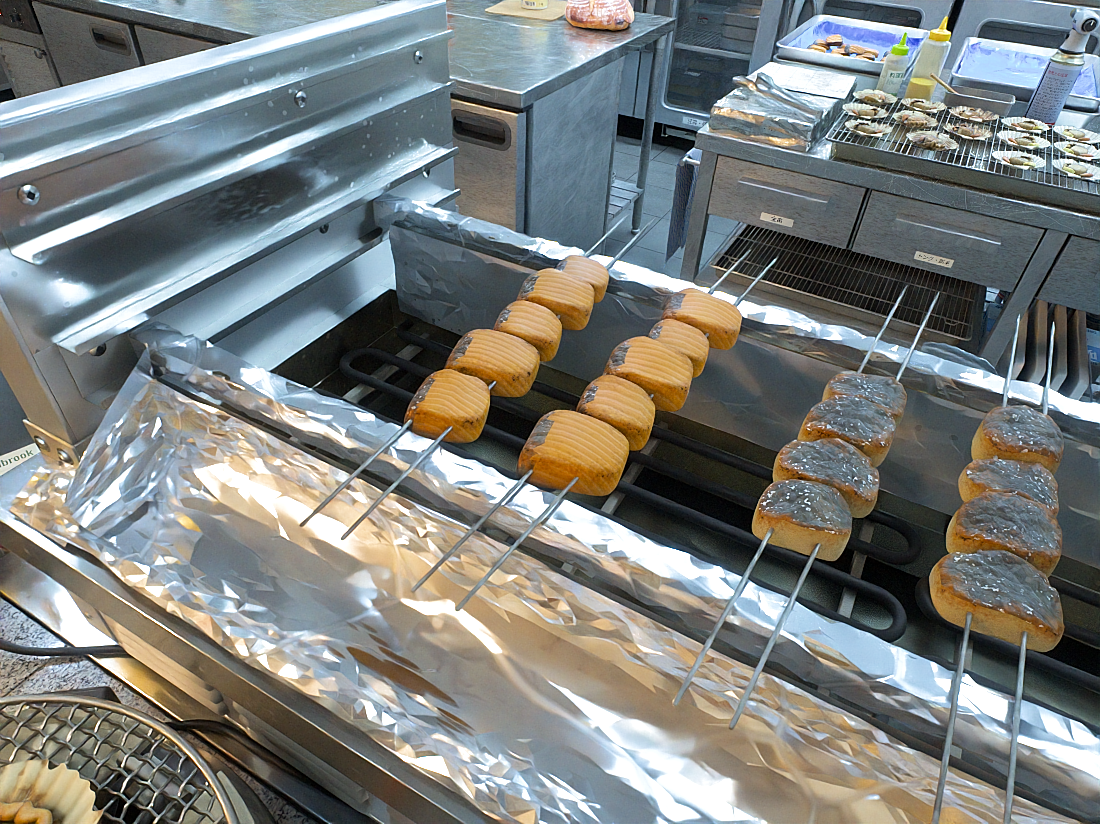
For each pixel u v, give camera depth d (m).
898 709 0.326
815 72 1.809
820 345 0.533
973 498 0.396
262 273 0.593
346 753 0.385
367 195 0.641
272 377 0.469
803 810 0.347
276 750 0.513
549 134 1.977
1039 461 0.424
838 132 1.553
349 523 0.452
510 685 0.396
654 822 0.348
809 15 3.016
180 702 0.582
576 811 0.350
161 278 0.514
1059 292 1.444
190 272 0.534
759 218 1.663
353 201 0.628
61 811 0.359
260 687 0.401
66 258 0.450
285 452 0.460
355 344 0.713
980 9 2.734
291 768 0.538
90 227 0.450
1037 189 1.373
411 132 0.700
